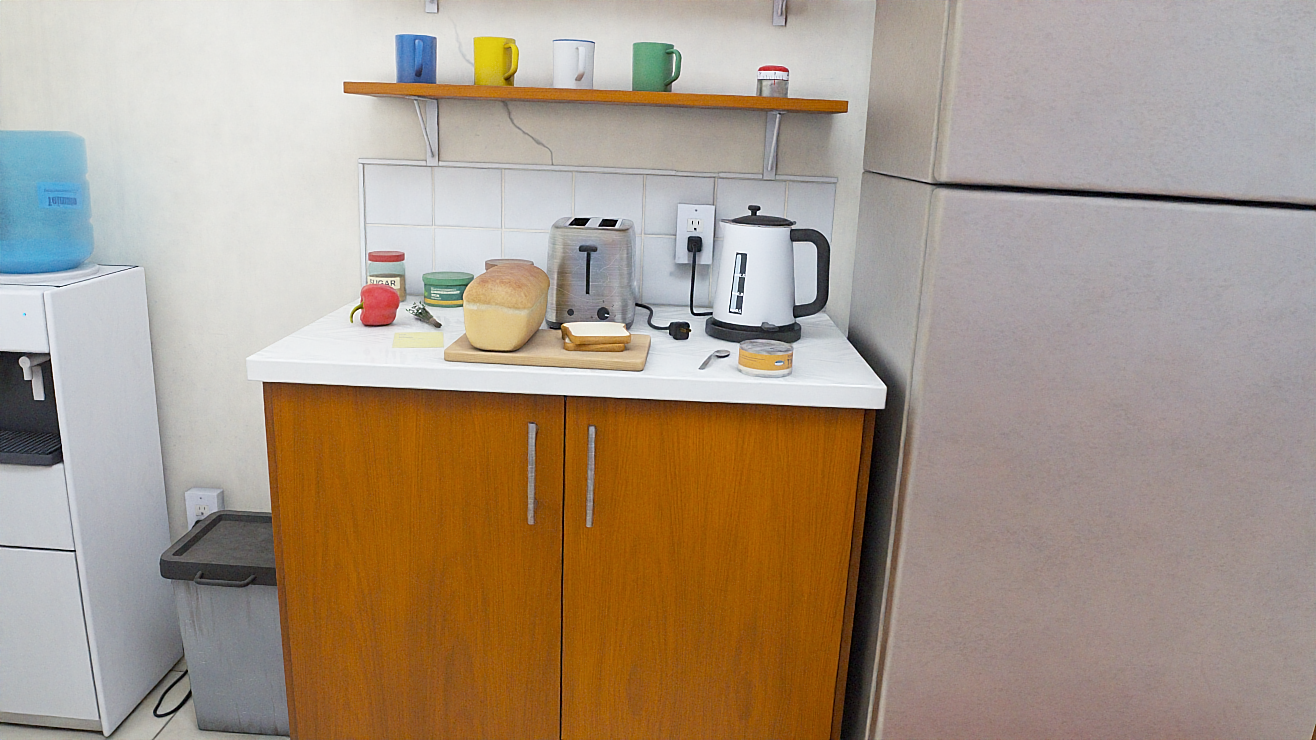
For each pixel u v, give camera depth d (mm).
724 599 1555
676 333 1691
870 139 1771
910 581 1439
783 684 1592
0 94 1941
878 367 1628
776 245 1674
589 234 1694
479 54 1776
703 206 1939
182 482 2154
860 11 1874
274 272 2027
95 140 1963
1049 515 1409
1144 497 1399
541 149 1953
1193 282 1317
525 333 1475
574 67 1774
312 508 1529
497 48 1768
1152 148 1273
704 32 1890
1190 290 1320
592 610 1564
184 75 1927
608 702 1607
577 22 1889
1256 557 1421
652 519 1522
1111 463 1387
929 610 1451
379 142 1955
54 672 1855
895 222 1547
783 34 1888
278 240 2010
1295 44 1233
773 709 1605
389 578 1557
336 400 1482
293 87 1930
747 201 1971
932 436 1381
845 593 1548
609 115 1934
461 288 1912
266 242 2012
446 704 1615
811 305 1711
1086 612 1448
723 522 1521
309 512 1530
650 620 1567
